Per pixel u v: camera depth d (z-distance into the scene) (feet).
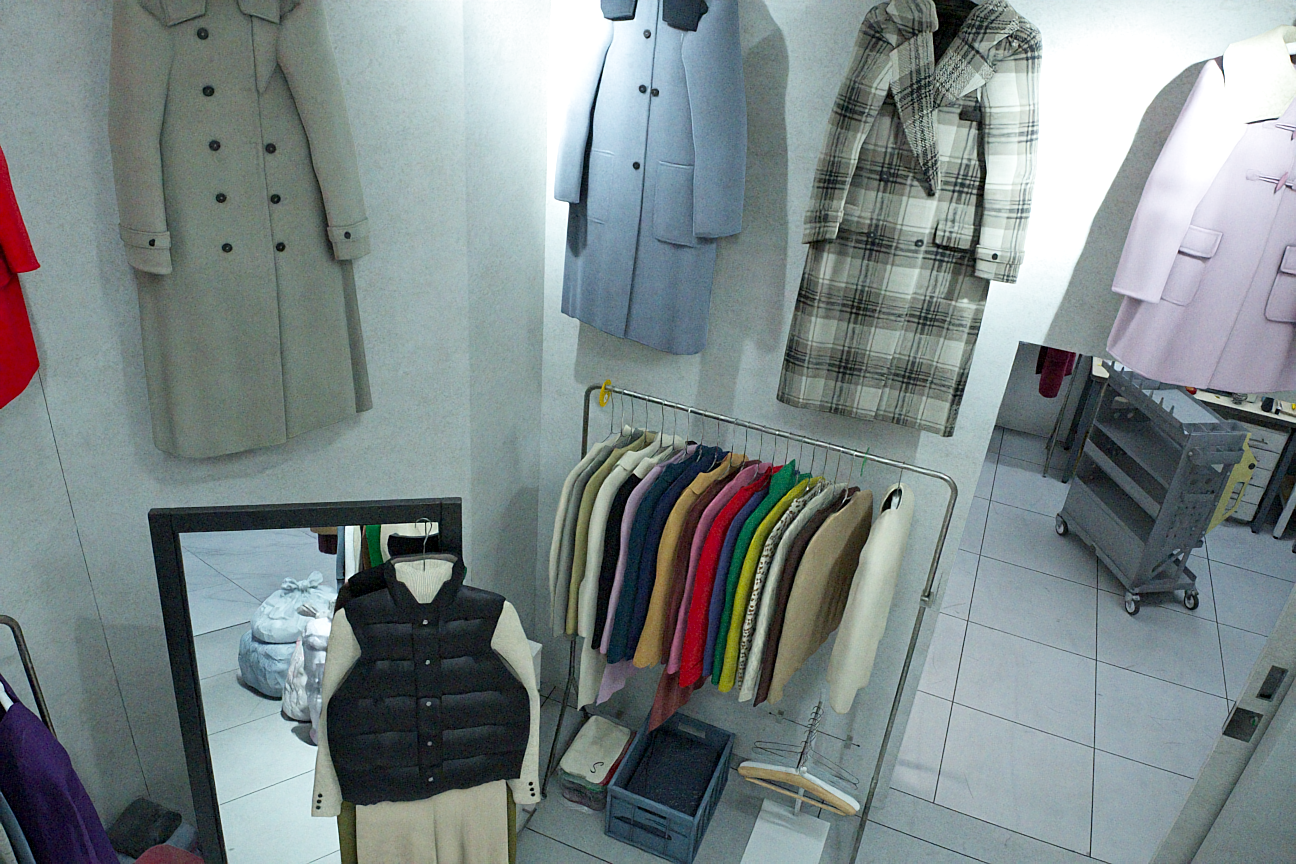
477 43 8.494
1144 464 15.778
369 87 8.143
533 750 8.352
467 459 10.340
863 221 8.541
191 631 7.553
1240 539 18.520
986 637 15.494
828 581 9.866
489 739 8.092
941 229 8.333
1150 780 13.159
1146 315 8.094
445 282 9.263
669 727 12.551
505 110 9.216
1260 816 10.394
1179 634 15.921
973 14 7.547
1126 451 16.227
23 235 6.729
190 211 7.334
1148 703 14.468
